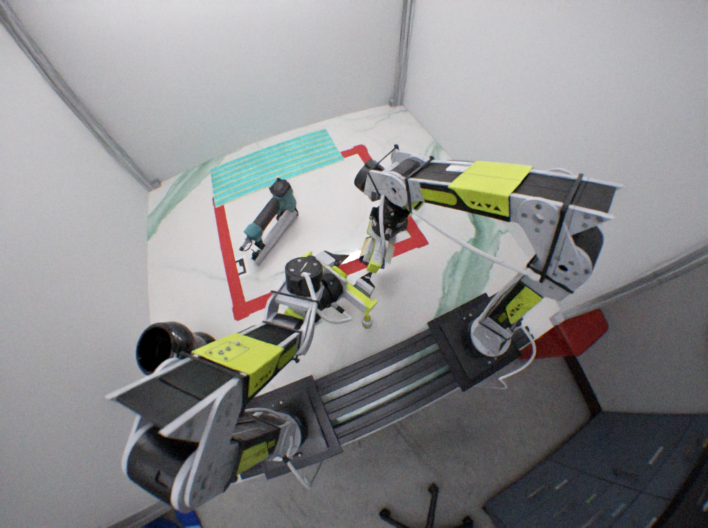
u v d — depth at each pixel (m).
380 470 1.162
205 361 0.198
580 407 1.242
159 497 0.122
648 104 0.261
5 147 0.249
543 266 0.242
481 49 0.531
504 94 0.545
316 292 0.407
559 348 1.026
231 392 0.178
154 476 0.125
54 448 0.224
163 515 0.980
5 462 0.135
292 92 0.811
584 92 0.361
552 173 0.222
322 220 0.767
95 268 0.480
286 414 0.440
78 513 0.198
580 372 1.268
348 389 0.573
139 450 0.133
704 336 0.546
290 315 0.427
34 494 0.151
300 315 0.427
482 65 0.558
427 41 0.690
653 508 0.396
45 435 0.220
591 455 0.861
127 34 0.412
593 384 1.183
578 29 0.301
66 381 0.306
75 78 0.411
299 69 0.745
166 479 0.127
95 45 0.382
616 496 0.555
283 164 0.867
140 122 0.633
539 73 0.429
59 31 0.294
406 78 0.901
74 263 0.415
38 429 0.213
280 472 0.456
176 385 0.162
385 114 0.992
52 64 0.341
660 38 0.187
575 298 0.582
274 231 0.713
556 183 0.212
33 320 0.278
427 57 0.732
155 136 0.701
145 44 0.460
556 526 0.611
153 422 0.120
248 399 0.210
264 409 0.379
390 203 0.421
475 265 0.704
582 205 0.179
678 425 0.603
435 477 1.138
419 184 0.319
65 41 0.323
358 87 0.898
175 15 0.440
